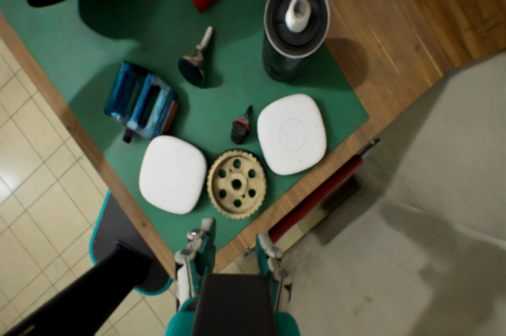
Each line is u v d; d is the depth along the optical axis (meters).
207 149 0.389
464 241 0.593
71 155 1.246
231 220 0.398
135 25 0.374
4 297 1.318
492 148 0.418
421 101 0.499
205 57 0.367
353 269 0.792
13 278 1.308
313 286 0.872
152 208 0.399
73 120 0.393
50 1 0.328
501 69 0.333
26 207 1.273
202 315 0.080
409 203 0.828
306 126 0.352
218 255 0.408
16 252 1.295
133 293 1.305
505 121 0.371
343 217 1.108
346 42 0.375
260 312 0.083
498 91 0.354
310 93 0.379
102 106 0.386
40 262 1.298
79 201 1.266
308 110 0.350
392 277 0.659
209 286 0.094
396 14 0.371
